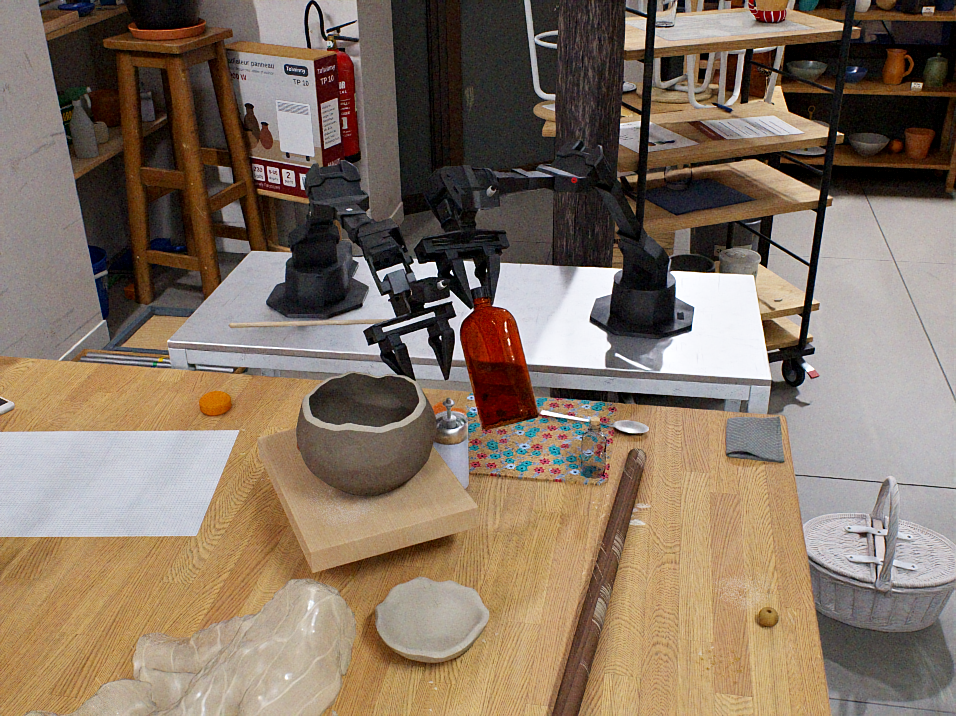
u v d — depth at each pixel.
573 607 1.409
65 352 3.641
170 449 1.771
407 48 4.747
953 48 5.234
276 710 1.142
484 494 1.643
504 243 1.640
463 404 1.890
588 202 2.789
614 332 2.056
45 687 1.295
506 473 1.687
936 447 3.196
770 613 1.363
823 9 5.085
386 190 4.708
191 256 4.050
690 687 1.279
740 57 3.883
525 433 1.793
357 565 1.494
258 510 1.614
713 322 2.101
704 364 1.945
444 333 1.628
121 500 1.642
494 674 1.303
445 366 1.641
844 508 2.929
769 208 3.185
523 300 2.206
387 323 1.600
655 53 2.827
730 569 1.474
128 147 3.932
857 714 2.270
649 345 2.016
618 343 2.025
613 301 2.100
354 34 4.139
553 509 1.605
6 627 1.391
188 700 1.219
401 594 1.388
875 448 3.196
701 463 1.711
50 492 1.664
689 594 1.429
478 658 1.328
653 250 2.016
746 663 1.314
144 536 1.561
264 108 4.045
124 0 3.698
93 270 3.940
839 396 3.477
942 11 4.978
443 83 4.880
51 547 1.540
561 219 2.850
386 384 1.539
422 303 1.604
